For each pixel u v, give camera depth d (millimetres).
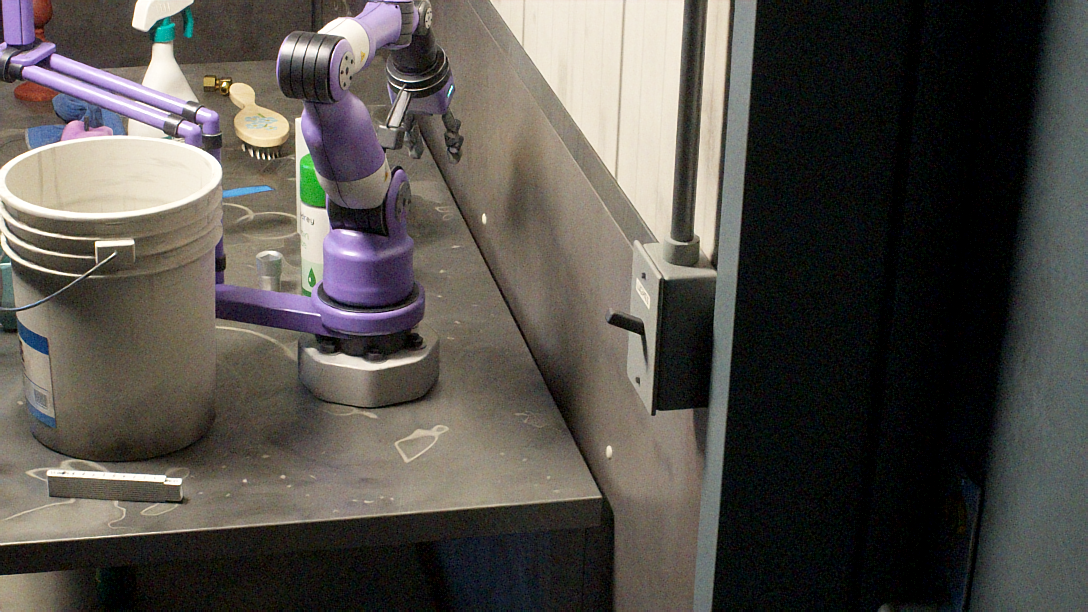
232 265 2571
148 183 2203
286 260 2590
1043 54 1481
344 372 2232
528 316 2436
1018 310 1550
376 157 2131
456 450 2167
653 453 1941
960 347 1659
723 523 1711
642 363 1747
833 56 1564
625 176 1975
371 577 3098
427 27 2250
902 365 1669
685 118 1665
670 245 1707
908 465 1710
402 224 2221
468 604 2952
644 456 1973
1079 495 1469
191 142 2189
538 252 2362
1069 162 1454
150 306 2057
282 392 2271
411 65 2284
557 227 2263
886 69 1578
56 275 2034
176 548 2009
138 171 2200
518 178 2441
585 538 2122
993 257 1588
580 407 2213
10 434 2162
